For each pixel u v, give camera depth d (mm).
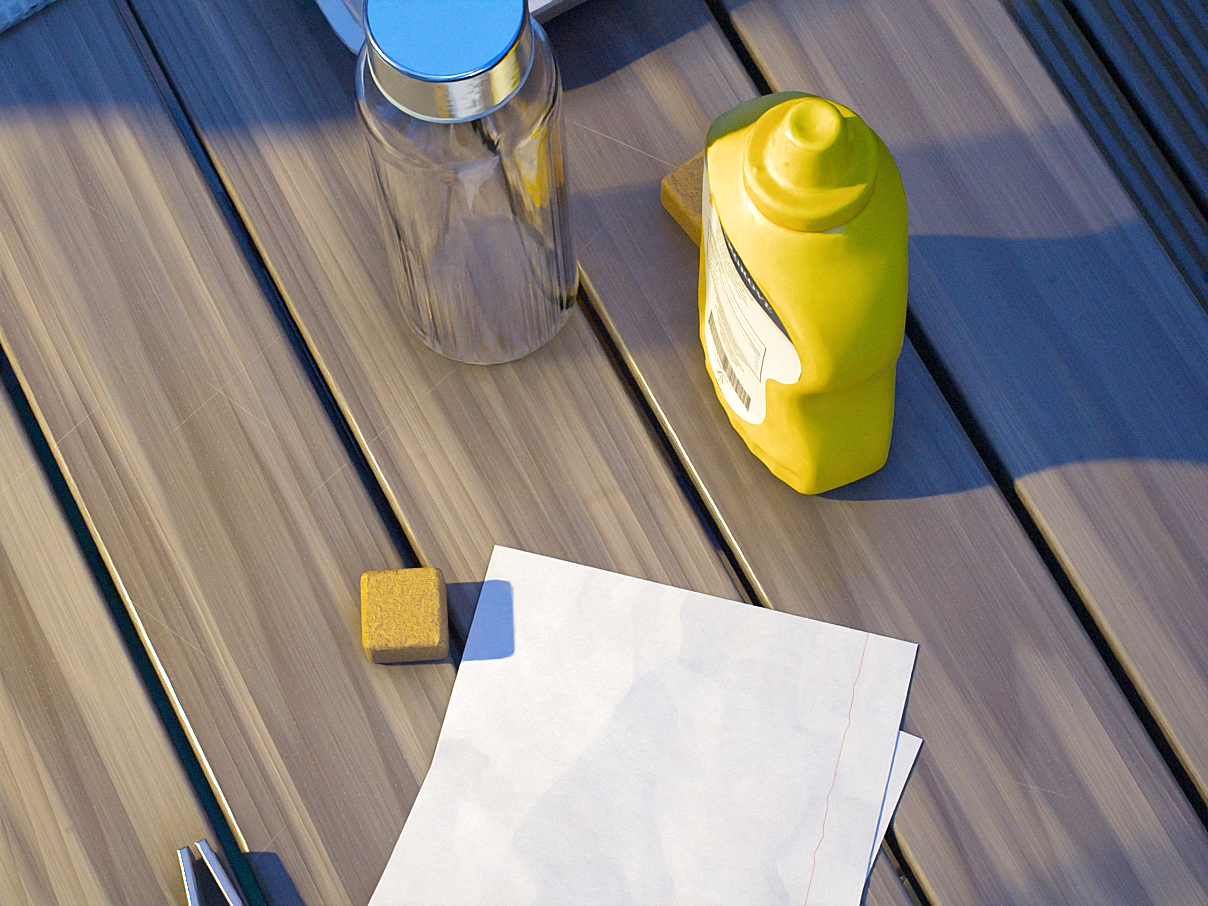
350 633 1046
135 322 1094
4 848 1021
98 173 1118
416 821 1018
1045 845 1009
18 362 1090
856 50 1127
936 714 1028
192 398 1082
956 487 1059
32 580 1058
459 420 1075
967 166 1107
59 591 1056
